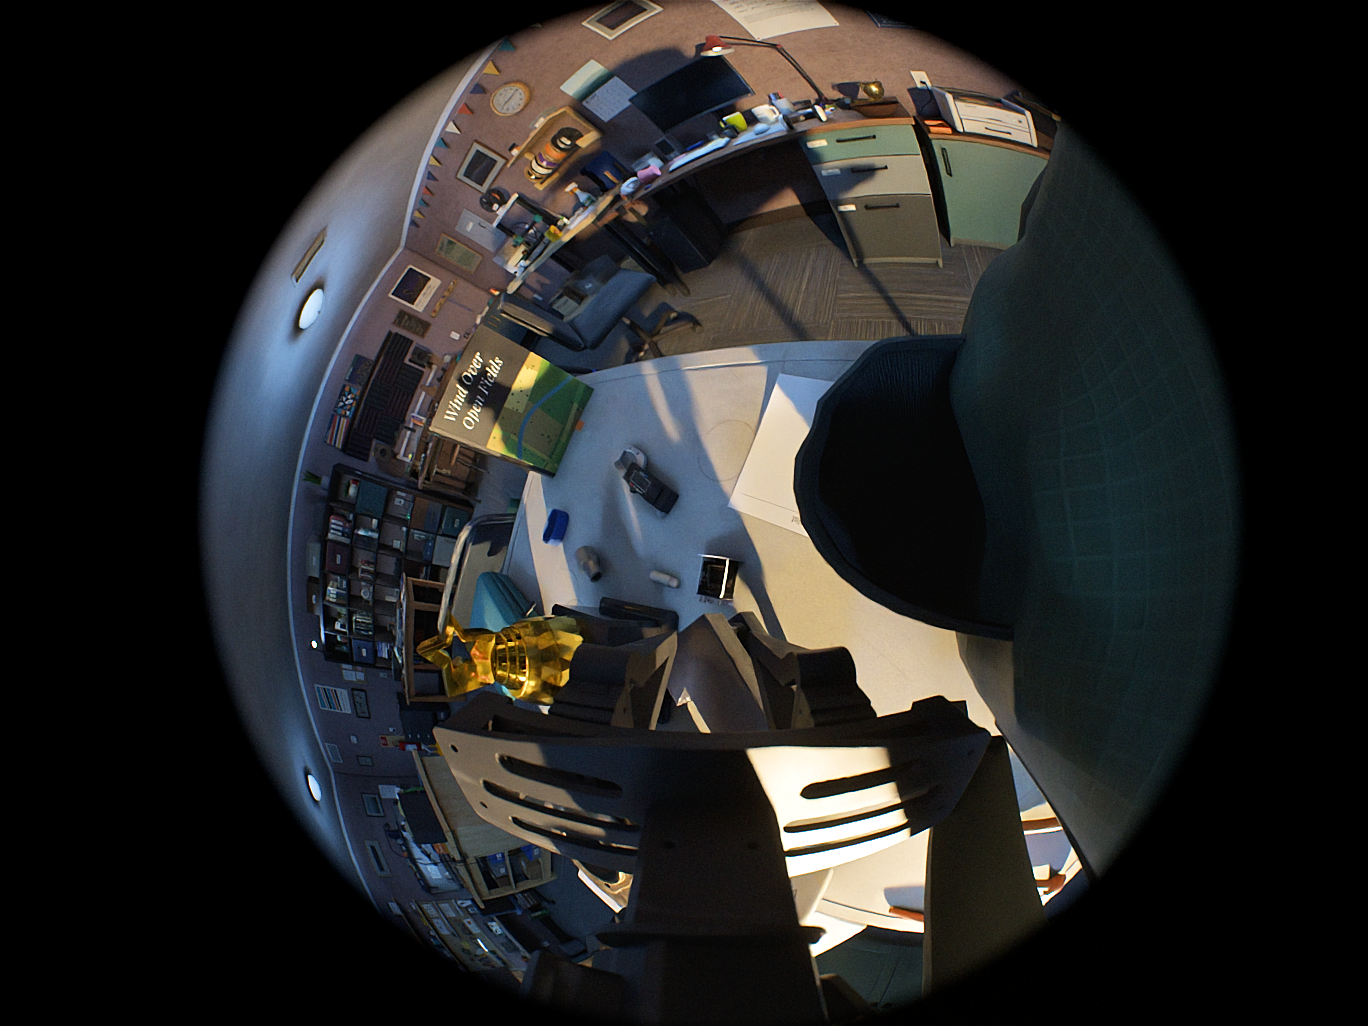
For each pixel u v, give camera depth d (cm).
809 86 45.0
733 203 142.0
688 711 28.3
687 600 31.3
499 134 61.7
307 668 113.3
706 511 32.6
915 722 6.6
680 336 162.2
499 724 6.4
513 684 20.0
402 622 196.9
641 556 35.9
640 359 162.0
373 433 199.9
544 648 22.0
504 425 41.2
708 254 142.6
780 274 135.9
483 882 68.0
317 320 64.8
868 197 72.3
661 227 121.0
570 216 161.0
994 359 6.2
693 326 149.6
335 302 79.2
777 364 32.3
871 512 21.3
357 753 144.9
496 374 37.2
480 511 280.2
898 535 20.9
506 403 40.2
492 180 104.0
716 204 145.2
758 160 104.2
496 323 263.4
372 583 197.3
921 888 10.7
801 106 59.9
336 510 173.0
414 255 162.9
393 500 237.9
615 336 203.9
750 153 99.9
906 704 19.0
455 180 88.9
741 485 31.1
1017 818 5.3
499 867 85.9
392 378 204.5
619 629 26.1
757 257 148.8
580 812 14.9
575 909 106.7
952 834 6.5
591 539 41.6
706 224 134.1
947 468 17.1
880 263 107.0
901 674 19.9
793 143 86.8
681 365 40.3
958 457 15.5
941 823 7.3
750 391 33.2
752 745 5.1
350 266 69.3
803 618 25.1
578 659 9.1
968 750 5.2
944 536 19.1
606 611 32.1
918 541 20.0
